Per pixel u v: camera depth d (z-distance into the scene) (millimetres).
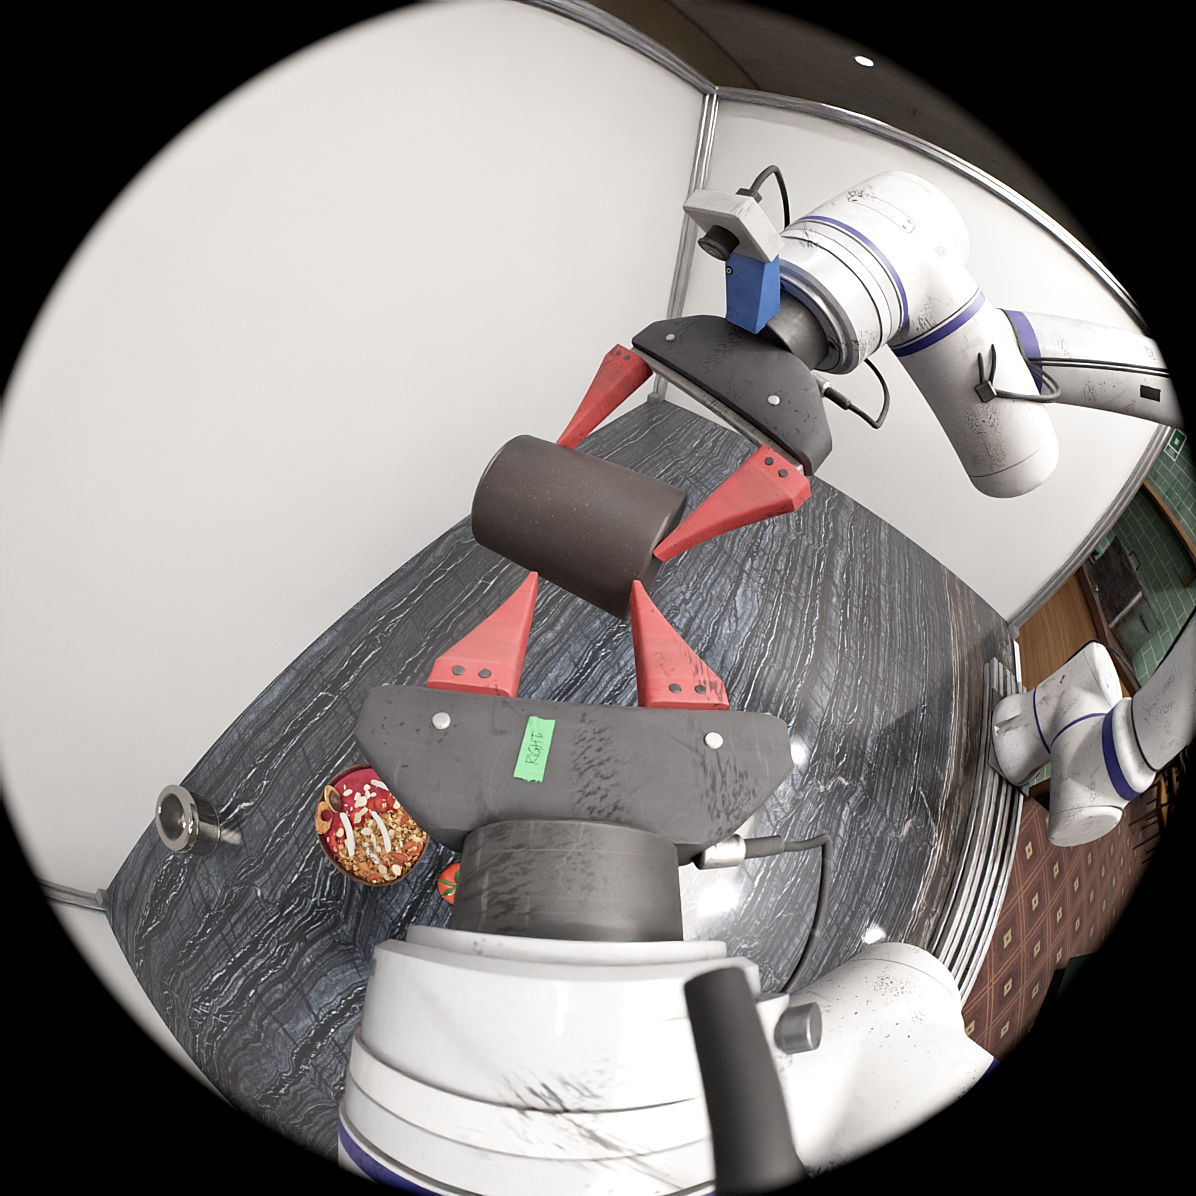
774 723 129
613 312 713
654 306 809
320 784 433
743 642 627
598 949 52
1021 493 164
